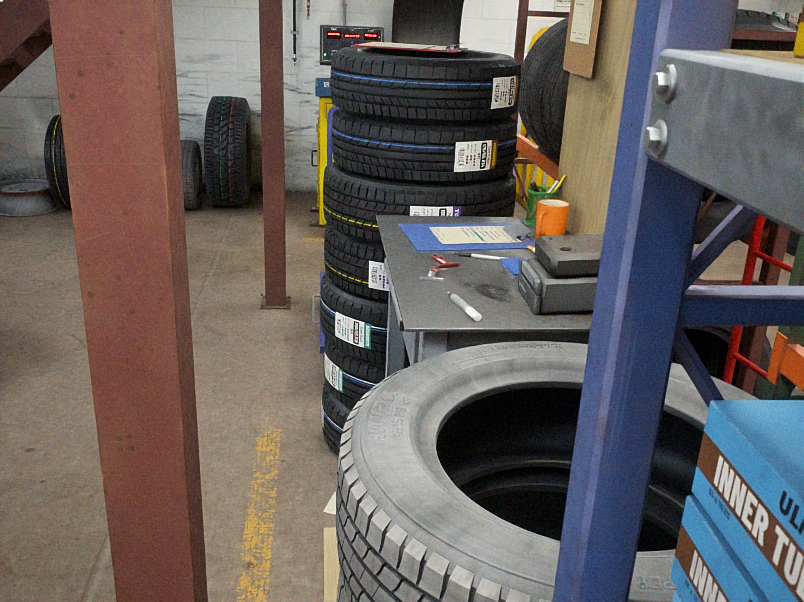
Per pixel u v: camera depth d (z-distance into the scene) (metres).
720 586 0.408
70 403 2.986
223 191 5.441
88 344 0.884
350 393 2.569
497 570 0.745
